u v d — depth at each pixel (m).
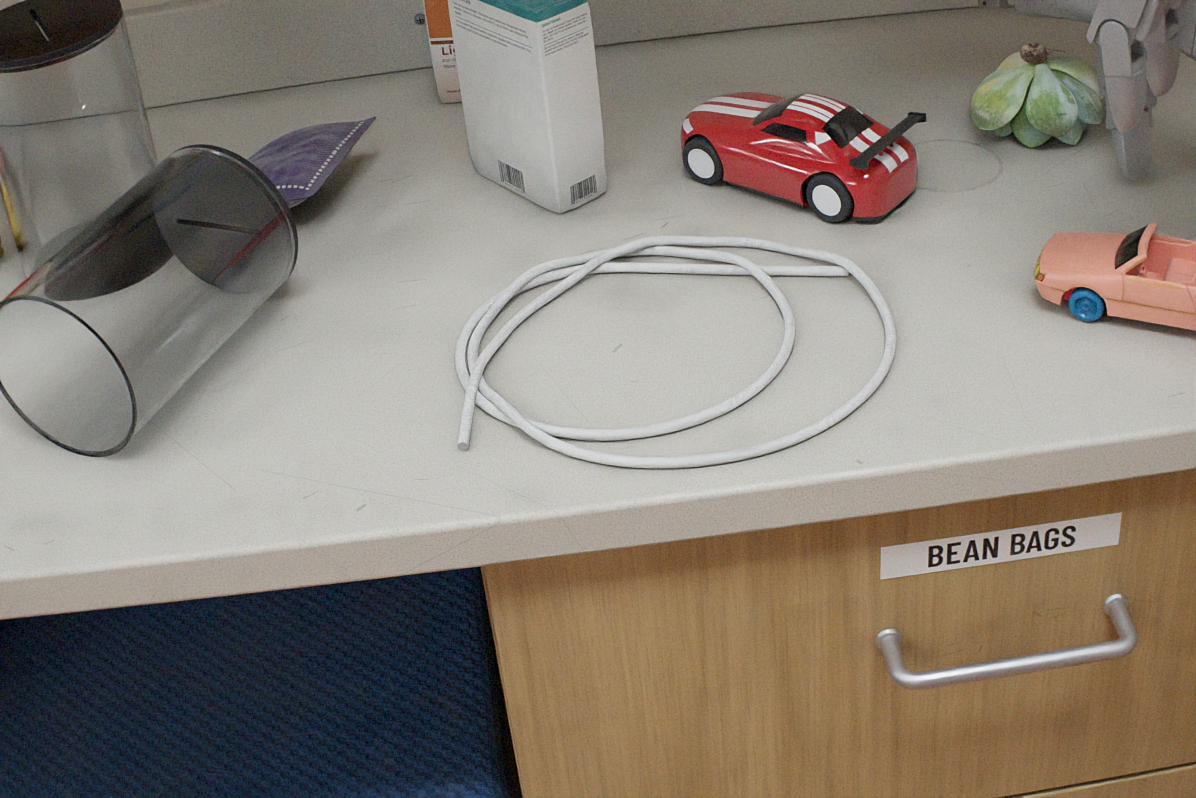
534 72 1.025
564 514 0.851
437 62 1.199
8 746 1.210
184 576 0.855
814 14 1.267
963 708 0.973
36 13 1.019
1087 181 1.053
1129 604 0.938
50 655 1.287
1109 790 1.028
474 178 1.127
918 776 1.002
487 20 1.039
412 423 0.919
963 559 0.907
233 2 1.226
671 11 1.258
